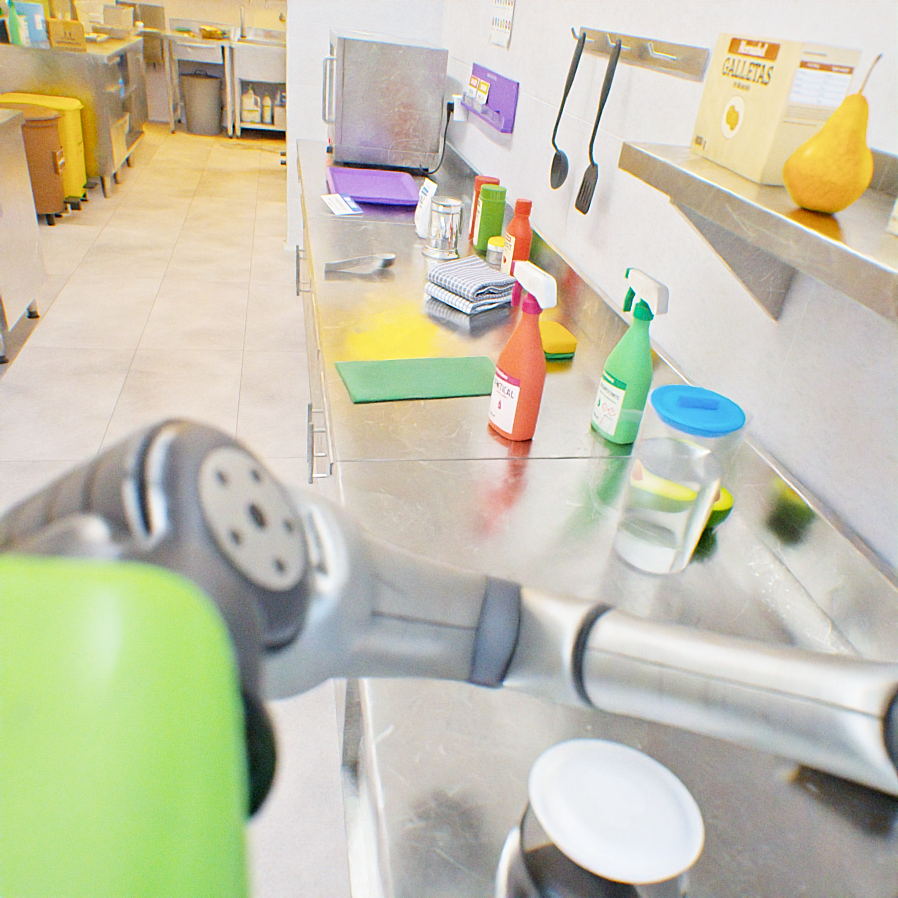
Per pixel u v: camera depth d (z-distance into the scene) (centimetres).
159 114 780.4
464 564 91.0
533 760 68.4
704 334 121.4
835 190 65.7
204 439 29.6
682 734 72.9
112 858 12.4
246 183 595.7
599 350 154.9
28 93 469.5
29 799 13.0
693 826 48.9
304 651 34.3
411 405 124.5
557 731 71.5
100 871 12.2
